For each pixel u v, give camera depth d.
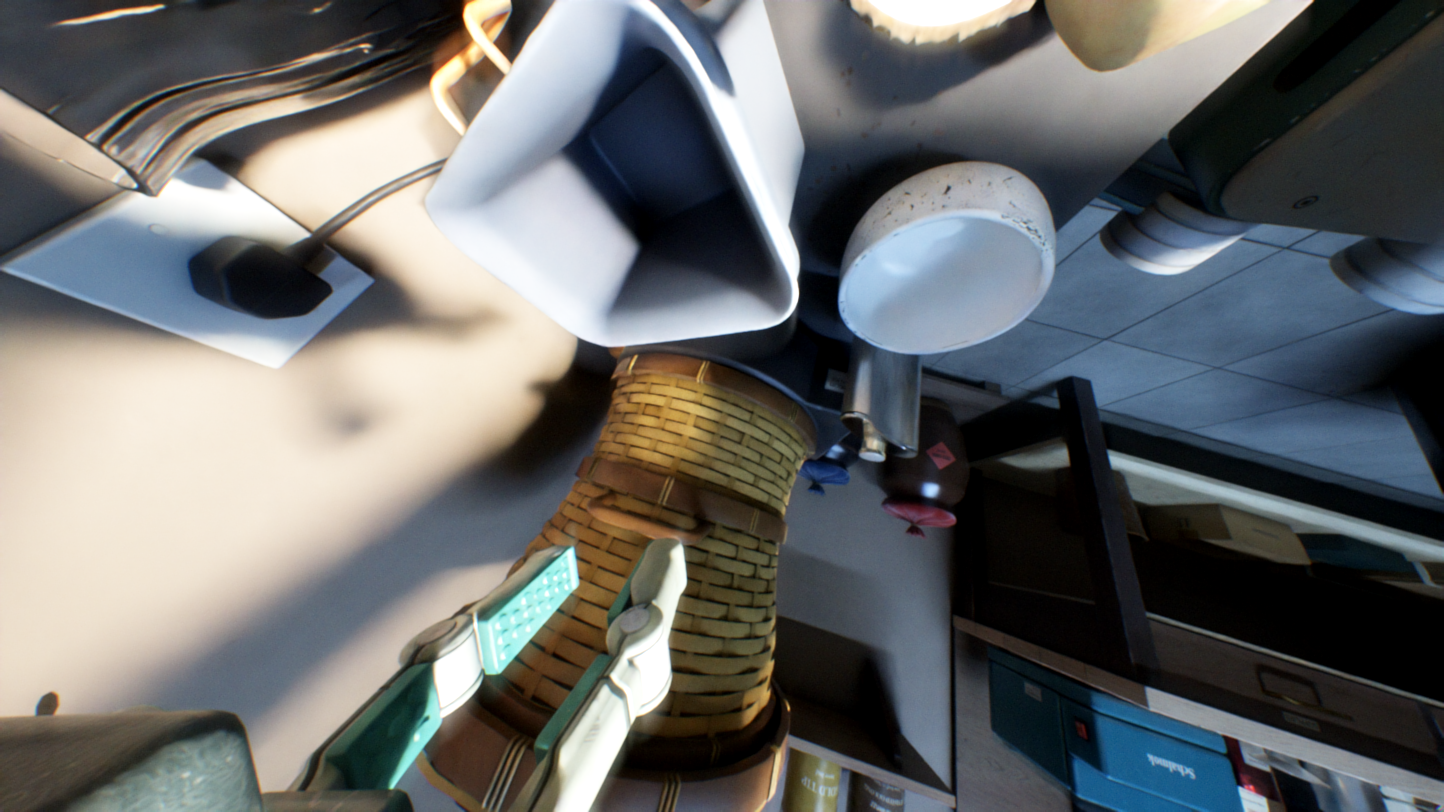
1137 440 1.187
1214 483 0.931
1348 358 0.708
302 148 0.189
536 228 0.217
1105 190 0.313
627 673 0.060
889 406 0.270
